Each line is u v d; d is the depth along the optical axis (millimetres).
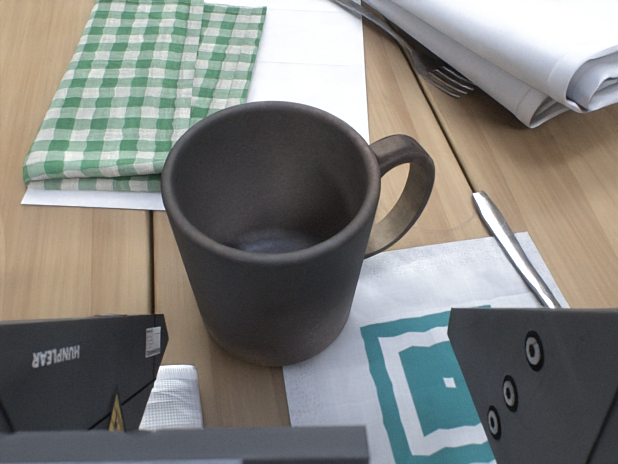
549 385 97
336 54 392
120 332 125
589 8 316
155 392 207
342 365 244
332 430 56
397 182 318
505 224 295
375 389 238
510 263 282
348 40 404
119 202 299
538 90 299
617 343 75
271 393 237
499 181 320
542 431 100
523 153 336
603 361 79
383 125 348
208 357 246
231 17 408
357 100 361
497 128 349
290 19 419
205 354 247
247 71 369
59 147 310
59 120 324
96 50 371
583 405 85
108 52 370
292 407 232
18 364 80
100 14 396
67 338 97
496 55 308
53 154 304
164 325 163
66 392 96
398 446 223
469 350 145
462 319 151
